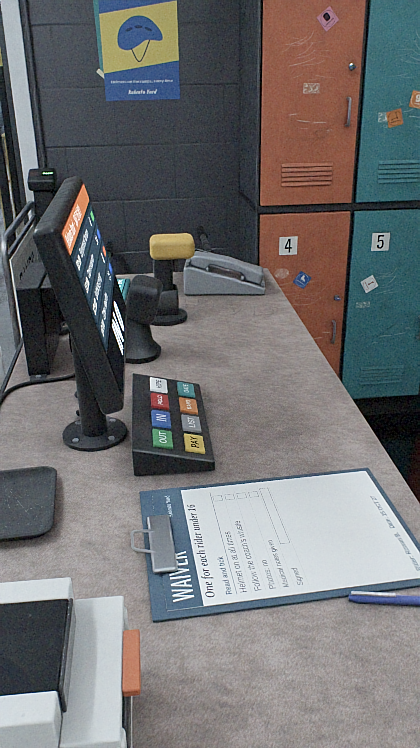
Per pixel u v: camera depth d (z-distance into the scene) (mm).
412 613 679
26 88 2582
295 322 1443
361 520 812
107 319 864
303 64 2248
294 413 1071
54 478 886
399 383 2832
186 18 2547
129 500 865
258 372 1214
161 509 839
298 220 2480
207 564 746
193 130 2728
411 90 2320
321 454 958
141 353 1254
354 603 694
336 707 582
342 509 833
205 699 592
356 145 2403
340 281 2603
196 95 2671
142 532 806
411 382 2836
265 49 2216
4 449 985
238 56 2624
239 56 2625
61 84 2602
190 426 982
